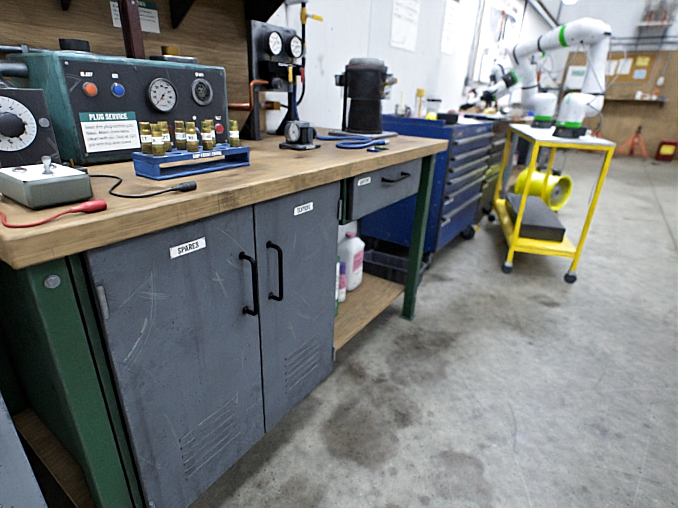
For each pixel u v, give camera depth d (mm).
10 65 825
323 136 1613
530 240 2544
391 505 1090
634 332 1960
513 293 2303
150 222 609
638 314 2128
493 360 1709
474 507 1093
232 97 1551
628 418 1423
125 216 573
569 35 2184
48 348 581
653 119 8038
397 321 1972
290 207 922
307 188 924
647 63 7818
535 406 1462
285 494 1108
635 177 6070
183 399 795
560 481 1178
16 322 910
